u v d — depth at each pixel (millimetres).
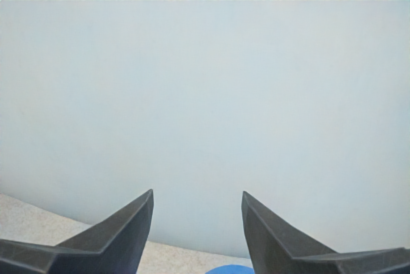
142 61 217
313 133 225
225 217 332
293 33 176
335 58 179
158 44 205
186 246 410
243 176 277
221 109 231
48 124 297
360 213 278
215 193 305
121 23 199
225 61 202
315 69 188
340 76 186
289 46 183
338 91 194
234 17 179
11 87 272
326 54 179
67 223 403
